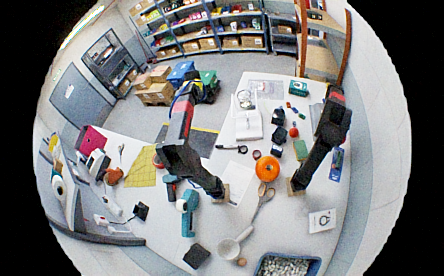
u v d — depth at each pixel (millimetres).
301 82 847
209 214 710
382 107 299
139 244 658
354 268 183
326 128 334
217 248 576
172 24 2562
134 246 611
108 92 3035
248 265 546
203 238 660
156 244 691
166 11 2021
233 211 689
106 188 975
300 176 528
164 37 2966
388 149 259
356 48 427
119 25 2377
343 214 512
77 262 124
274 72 2258
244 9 1952
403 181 111
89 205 685
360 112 531
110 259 347
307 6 672
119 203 876
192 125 2181
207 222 694
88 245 311
